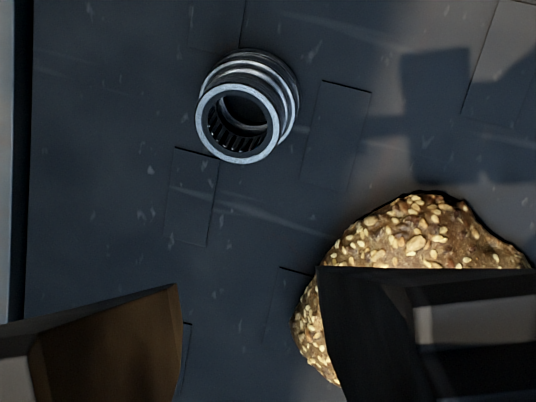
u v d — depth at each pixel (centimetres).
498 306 10.4
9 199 43.2
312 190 39.4
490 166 37.1
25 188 44.6
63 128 40.6
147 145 40.1
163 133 39.6
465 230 37.1
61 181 42.1
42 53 38.9
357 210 39.5
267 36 36.3
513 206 37.8
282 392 45.8
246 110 38.1
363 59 35.9
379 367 13.1
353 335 14.6
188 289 43.7
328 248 40.8
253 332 44.2
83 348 12.5
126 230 42.7
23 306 49.1
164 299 16.7
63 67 39.0
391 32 35.1
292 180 39.4
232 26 36.2
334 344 16.5
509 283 10.8
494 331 10.5
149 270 43.7
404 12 34.6
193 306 44.2
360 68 36.1
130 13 37.0
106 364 13.3
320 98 37.0
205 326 44.7
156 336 16.0
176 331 17.6
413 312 10.4
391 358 12.3
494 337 10.6
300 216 40.2
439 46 35.0
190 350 45.7
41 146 41.3
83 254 44.0
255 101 34.4
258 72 35.3
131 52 37.9
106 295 45.0
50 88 39.7
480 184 37.6
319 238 40.6
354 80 36.4
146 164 40.6
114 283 44.5
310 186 39.3
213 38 36.7
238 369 45.7
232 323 44.2
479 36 34.5
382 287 12.1
